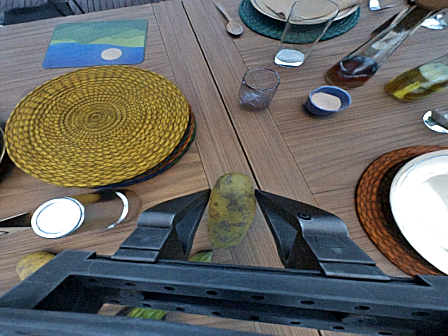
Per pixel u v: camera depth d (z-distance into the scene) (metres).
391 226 0.211
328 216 0.063
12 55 0.342
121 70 0.256
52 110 0.236
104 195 0.187
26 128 0.226
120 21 0.364
